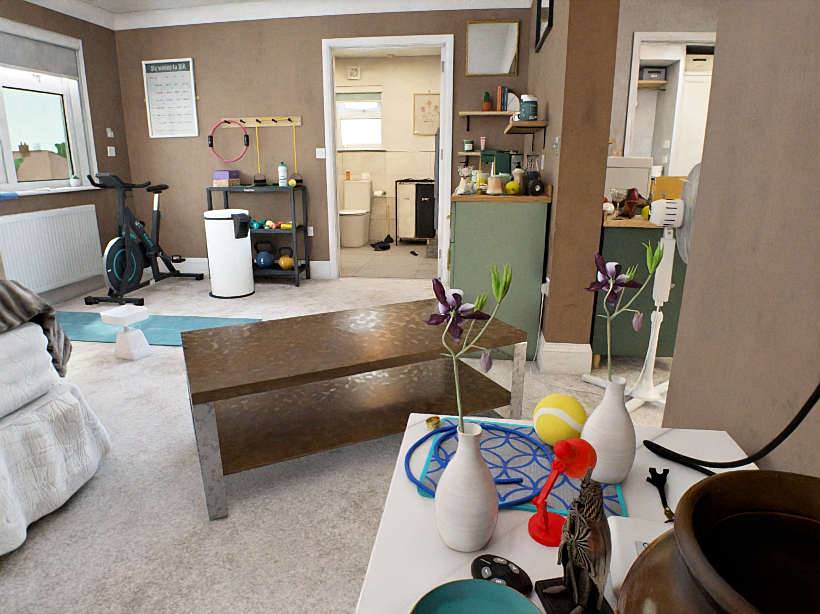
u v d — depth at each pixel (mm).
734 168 724
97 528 1494
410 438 666
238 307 3847
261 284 4568
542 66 3101
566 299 2530
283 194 4633
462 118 4235
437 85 6411
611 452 543
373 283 4597
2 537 1315
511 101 4025
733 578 246
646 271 2499
